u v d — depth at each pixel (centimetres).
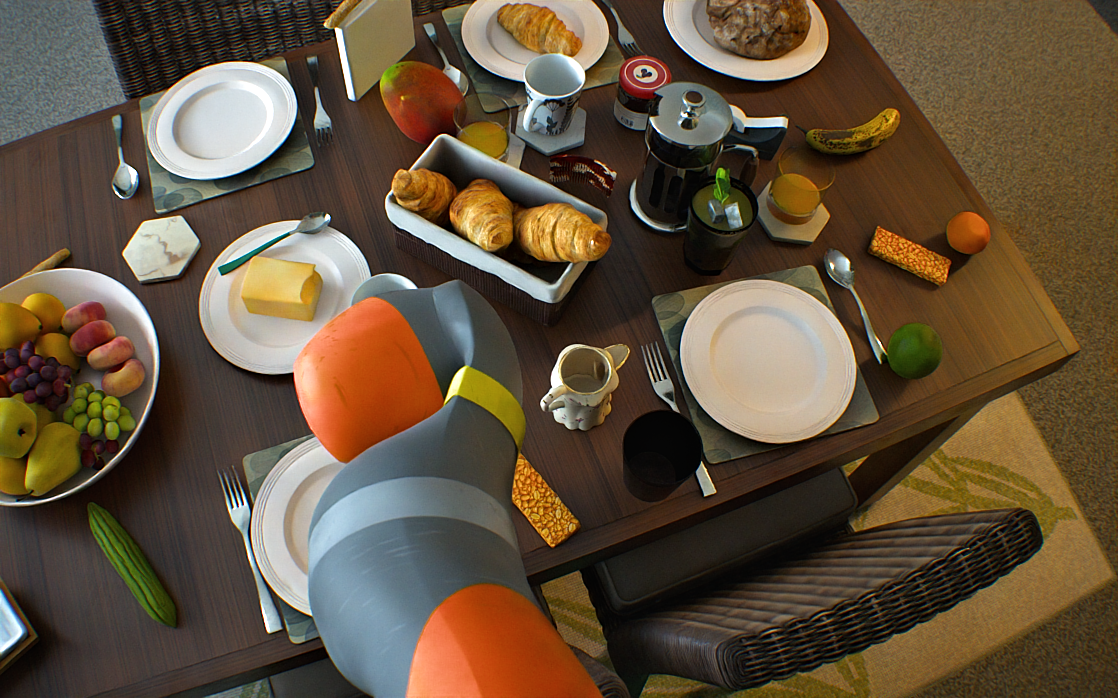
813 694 169.1
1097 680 170.3
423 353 66.7
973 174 230.3
